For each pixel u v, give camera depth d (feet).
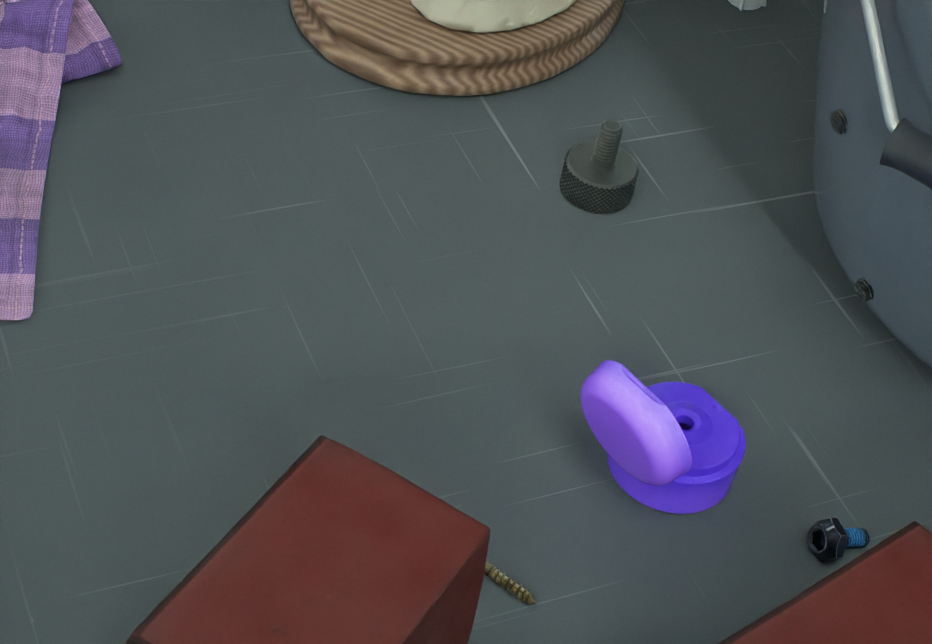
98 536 1.440
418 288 1.715
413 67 1.920
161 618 1.191
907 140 1.430
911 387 1.714
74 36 1.866
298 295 1.684
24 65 1.819
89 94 1.864
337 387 1.603
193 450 1.523
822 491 1.595
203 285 1.675
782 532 1.552
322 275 1.709
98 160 1.786
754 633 1.255
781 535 1.549
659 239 1.822
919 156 1.426
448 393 1.618
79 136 1.810
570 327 1.706
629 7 2.138
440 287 1.721
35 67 1.822
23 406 1.531
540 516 1.526
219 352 1.614
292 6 2.010
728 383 1.681
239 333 1.635
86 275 1.662
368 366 1.628
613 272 1.774
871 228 1.667
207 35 1.971
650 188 1.882
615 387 1.432
